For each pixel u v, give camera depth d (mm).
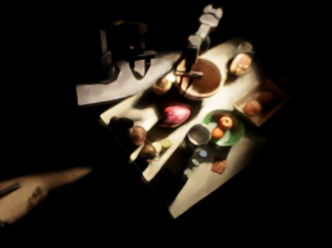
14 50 2432
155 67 1550
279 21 1493
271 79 1358
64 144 2079
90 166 2009
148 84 1509
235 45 1443
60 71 2332
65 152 2055
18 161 2040
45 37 1941
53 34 1962
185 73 1065
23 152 2065
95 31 2212
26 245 1817
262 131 1256
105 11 1115
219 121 1216
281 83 1336
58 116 2170
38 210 1901
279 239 1786
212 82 1291
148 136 1262
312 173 1942
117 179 1967
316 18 1466
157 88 1253
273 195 1041
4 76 2331
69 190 1947
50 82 2293
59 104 2211
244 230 1813
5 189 1865
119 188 1942
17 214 1895
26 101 2231
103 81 1514
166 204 1146
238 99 1253
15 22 2265
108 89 1504
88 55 1595
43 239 1829
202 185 1171
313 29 1459
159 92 1267
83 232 1839
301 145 2022
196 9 2549
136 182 1955
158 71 1539
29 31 2006
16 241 1828
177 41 1615
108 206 1898
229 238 1797
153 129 1275
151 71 1540
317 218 1828
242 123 1195
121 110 1317
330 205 1612
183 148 1162
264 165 1974
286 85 1317
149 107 1318
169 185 1175
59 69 2340
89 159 2029
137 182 1955
